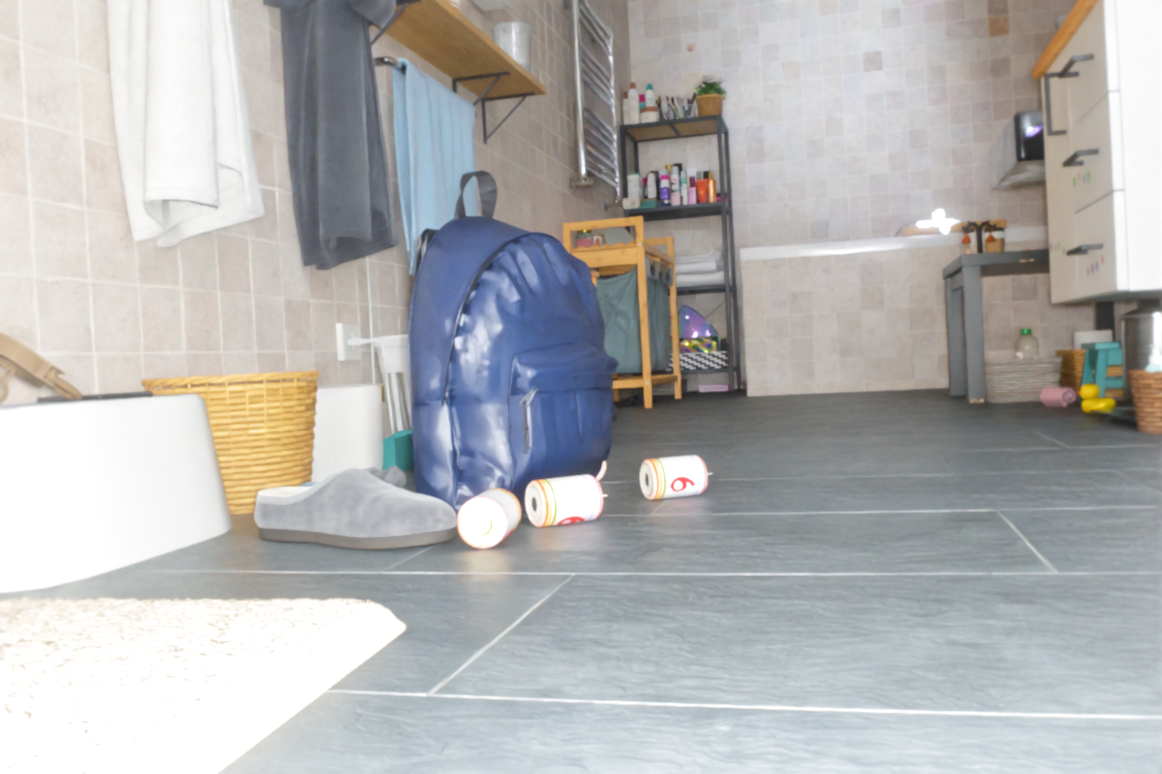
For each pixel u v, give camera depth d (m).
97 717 0.516
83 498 1.014
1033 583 0.774
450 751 0.499
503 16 3.337
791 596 0.779
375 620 0.717
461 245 1.240
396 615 0.786
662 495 1.346
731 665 0.615
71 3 1.418
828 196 5.207
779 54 5.237
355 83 1.942
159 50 1.424
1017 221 4.977
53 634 0.698
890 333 4.280
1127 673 0.555
